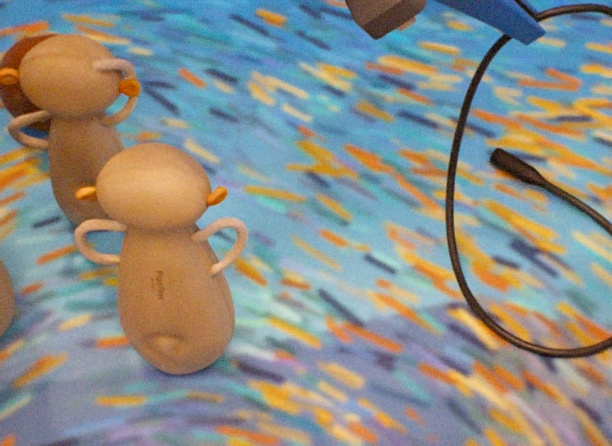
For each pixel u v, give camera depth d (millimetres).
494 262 894
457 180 930
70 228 918
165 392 850
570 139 945
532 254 897
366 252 901
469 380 849
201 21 1013
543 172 931
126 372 859
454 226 910
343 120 960
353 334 869
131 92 824
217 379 854
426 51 991
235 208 923
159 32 1008
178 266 766
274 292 887
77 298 888
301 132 955
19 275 899
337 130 955
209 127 960
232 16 1014
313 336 869
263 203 924
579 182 926
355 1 695
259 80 981
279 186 931
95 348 868
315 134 954
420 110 963
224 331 824
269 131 956
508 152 928
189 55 995
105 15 1018
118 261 792
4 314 844
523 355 857
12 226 920
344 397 845
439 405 840
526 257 895
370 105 966
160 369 846
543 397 841
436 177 932
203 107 969
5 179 941
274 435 833
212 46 999
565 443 825
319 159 942
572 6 819
